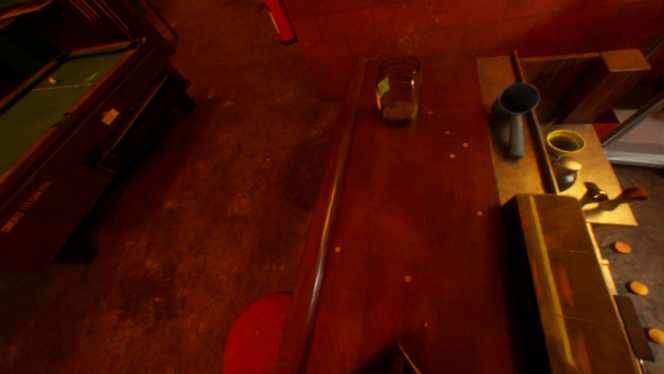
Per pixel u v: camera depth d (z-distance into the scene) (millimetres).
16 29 3629
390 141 617
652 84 1679
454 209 489
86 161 1783
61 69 2369
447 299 411
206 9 4549
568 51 1583
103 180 1926
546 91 798
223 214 1911
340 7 1566
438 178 533
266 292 1514
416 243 471
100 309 1709
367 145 627
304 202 1803
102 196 2355
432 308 409
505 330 373
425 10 1500
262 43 3310
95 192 1880
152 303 1646
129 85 2067
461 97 642
